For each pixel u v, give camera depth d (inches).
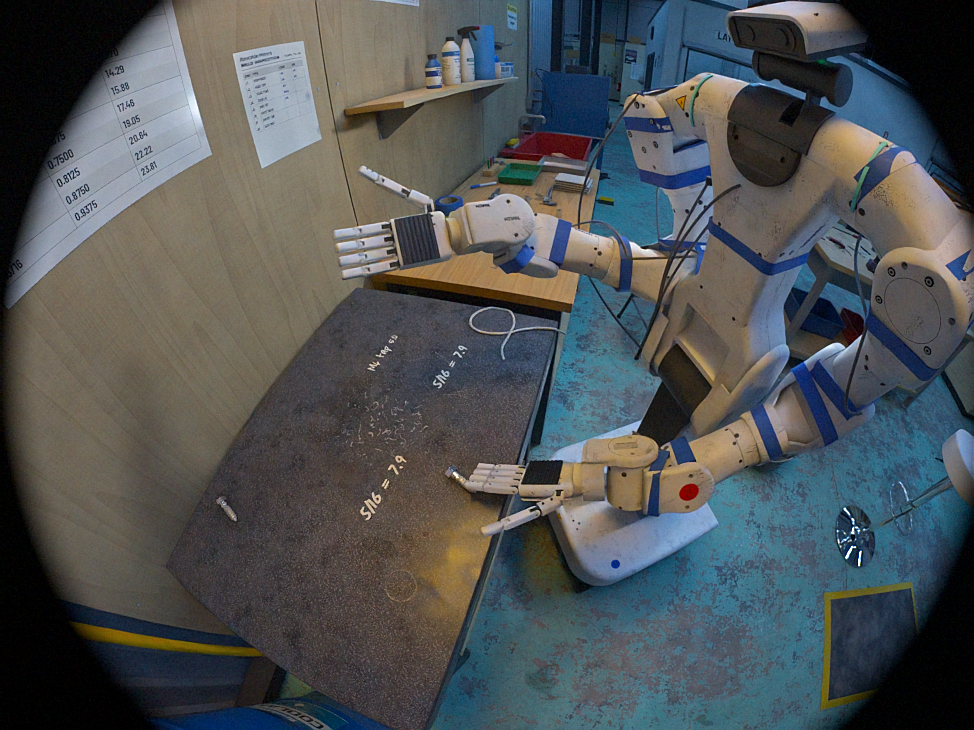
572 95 94.07
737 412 19.56
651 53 204.94
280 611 16.63
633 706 33.75
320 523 21.12
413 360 31.11
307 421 26.73
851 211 7.58
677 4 116.76
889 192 5.71
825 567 42.28
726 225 14.34
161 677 17.58
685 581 46.58
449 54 37.01
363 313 35.71
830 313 75.51
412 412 27.42
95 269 11.61
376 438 25.82
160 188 14.61
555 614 45.15
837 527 46.60
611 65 435.79
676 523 40.15
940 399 64.19
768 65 8.15
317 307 35.82
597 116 97.25
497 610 45.87
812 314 76.16
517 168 68.36
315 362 31.15
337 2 20.40
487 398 28.28
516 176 65.22
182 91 12.66
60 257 8.95
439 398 28.32
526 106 93.56
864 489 50.93
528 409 27.52
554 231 21.53
